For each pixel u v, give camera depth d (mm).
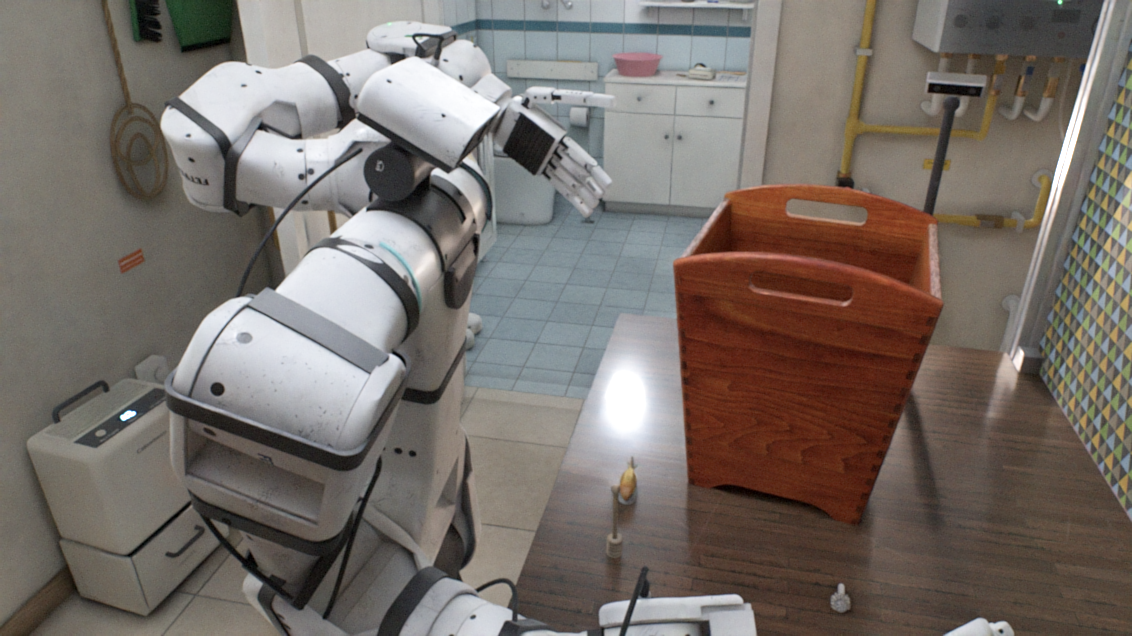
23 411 1747
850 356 913
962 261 2210
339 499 541
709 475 1093
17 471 1744
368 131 876
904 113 2068
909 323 864
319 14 1510
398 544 740
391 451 785
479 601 673
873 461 975
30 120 1697
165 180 2082
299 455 514
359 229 628
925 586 940
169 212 2164
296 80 952
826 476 1015
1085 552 993
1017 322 1436
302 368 522
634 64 4231
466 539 996
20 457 1749
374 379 530
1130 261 1121
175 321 2229
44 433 1689
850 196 1125
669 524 1039
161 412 1796
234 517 590
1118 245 1161
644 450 1189
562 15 4480
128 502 1731
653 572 960
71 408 1882
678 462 1162
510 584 689
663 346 1491
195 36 2159
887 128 2042
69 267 1839
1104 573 960
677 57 4458
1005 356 1464
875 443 961
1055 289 1369
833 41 2025
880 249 1133
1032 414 1285
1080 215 1301
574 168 1009
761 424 1013
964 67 1991
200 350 509
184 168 884
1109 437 1130
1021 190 2094
